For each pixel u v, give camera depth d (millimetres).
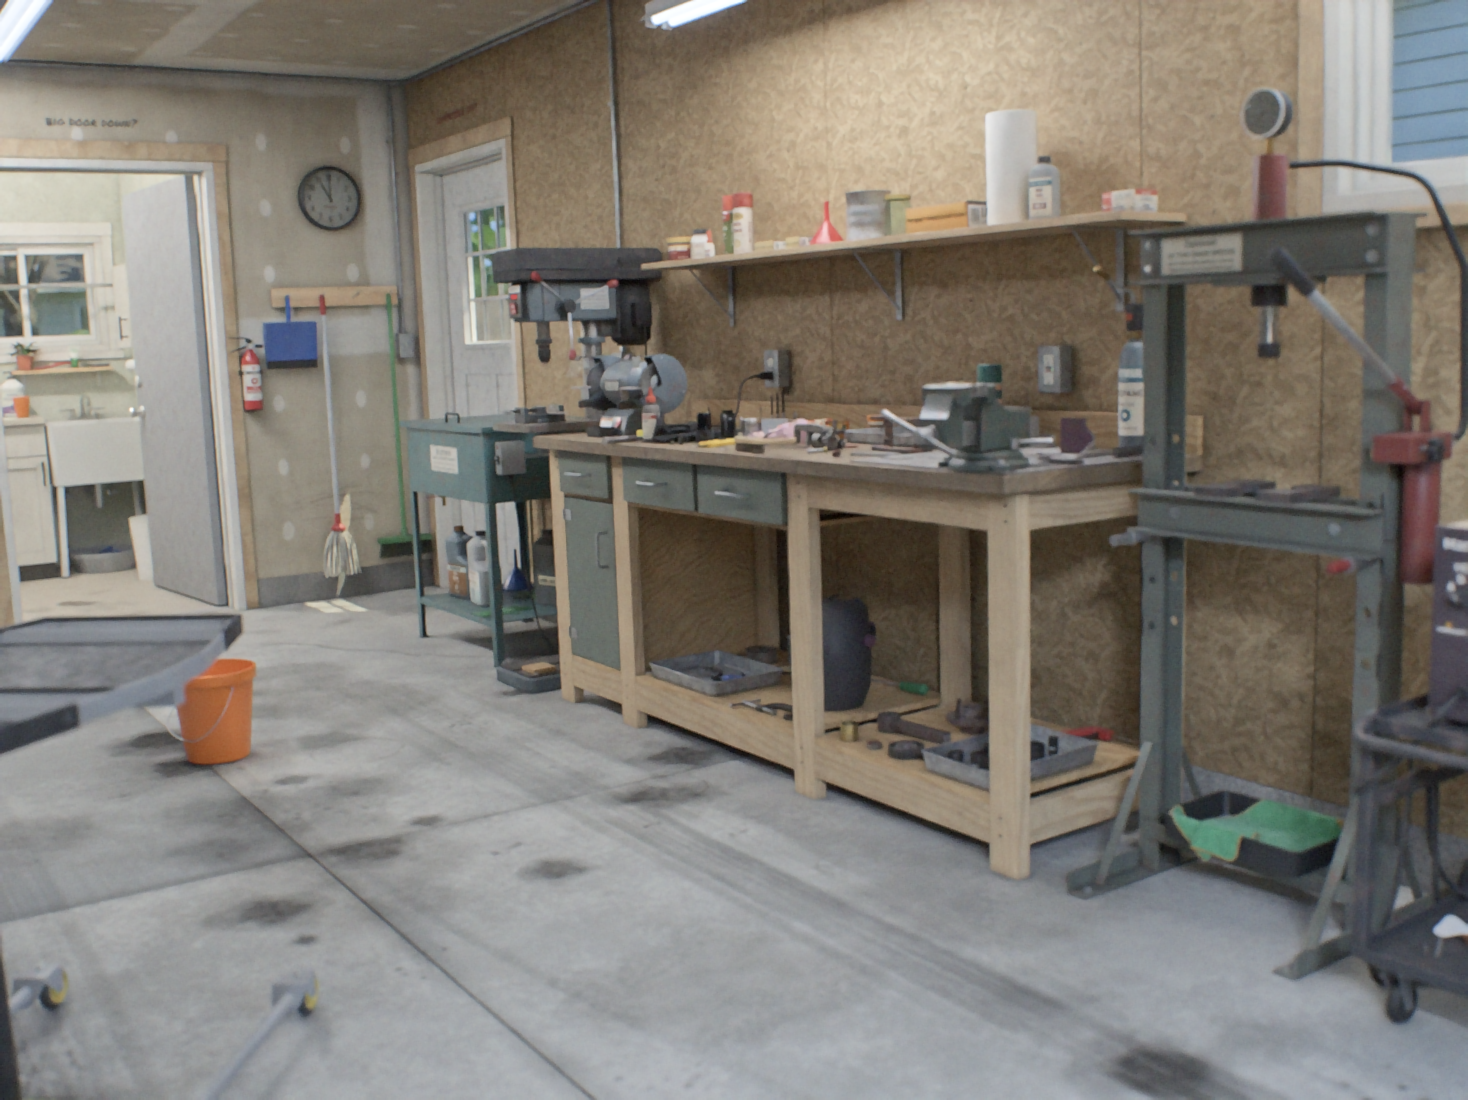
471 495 5491
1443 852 2978
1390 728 2333
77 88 6218
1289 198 3120
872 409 4337
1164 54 3348
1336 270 2623
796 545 3747
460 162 6693
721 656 4633
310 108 6803
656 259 5190
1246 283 2789
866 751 3634
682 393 4634
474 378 7008
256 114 6665
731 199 4636
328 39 5985
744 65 4720
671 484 4196
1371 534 2664
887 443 3797
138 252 7264
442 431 5657
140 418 7524
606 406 4861
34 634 2496
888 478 3335
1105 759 3493
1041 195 3513
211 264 6616
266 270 6768
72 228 8380
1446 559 2326
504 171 6230
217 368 6707
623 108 5376
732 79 4784
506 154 6189
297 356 6824
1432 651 2364
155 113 6413
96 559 8153
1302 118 3057
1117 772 3609
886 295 4181
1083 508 3229
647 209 5313
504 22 5814
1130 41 3425
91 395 8550
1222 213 3268
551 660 5307
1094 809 3353
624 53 5329
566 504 4788
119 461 8129
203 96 6522
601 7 5430
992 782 3229
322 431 6999
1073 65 3579
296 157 6791
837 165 4384
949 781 3369
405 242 7137
